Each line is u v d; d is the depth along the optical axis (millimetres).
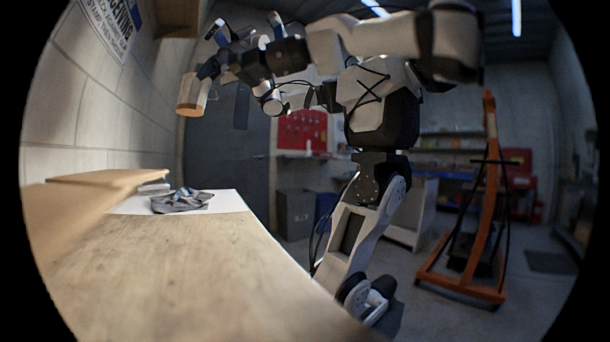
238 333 92
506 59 1147
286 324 115
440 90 322
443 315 517
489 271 684
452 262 1046
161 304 88
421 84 381
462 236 1194
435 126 2989
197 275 163
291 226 1798
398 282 997
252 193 1818
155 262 153
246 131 1741
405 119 404
